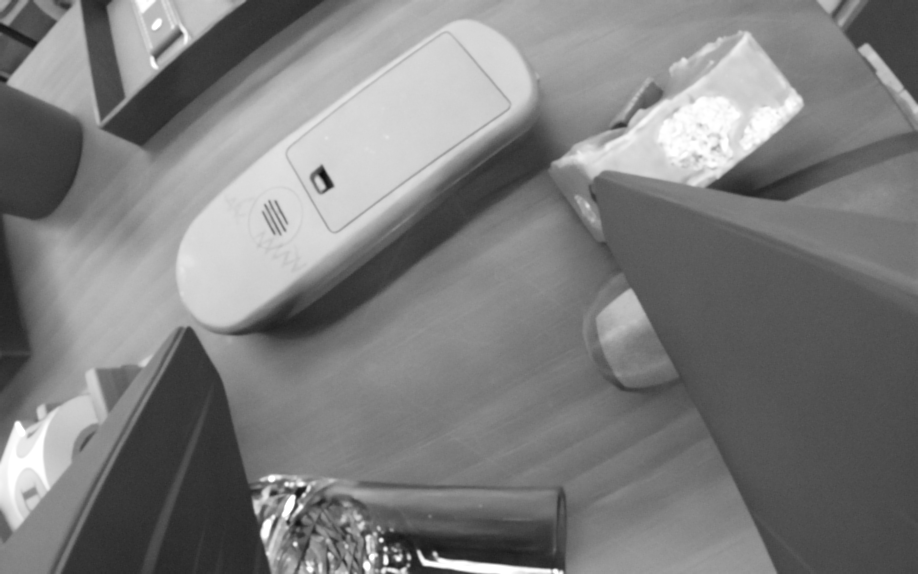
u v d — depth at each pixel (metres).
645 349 0.126
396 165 0.162
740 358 0.056
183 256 0.182
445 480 0.177
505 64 0.155
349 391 0.189
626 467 0.162
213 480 0.061
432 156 0.159
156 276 0.219
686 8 0.166
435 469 0.179
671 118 0.113
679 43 0.166
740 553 0.149
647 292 0.073
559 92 0.177
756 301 0.050
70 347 0.234
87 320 0.231
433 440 0.180
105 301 0.228
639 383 0.132
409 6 0.195
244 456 0.199
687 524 0.155
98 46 0.223
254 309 0.172
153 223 0.222
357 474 0.186
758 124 0.107
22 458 0.149
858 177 0.109
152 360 0.062
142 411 0.051
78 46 0.258
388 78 0.165
